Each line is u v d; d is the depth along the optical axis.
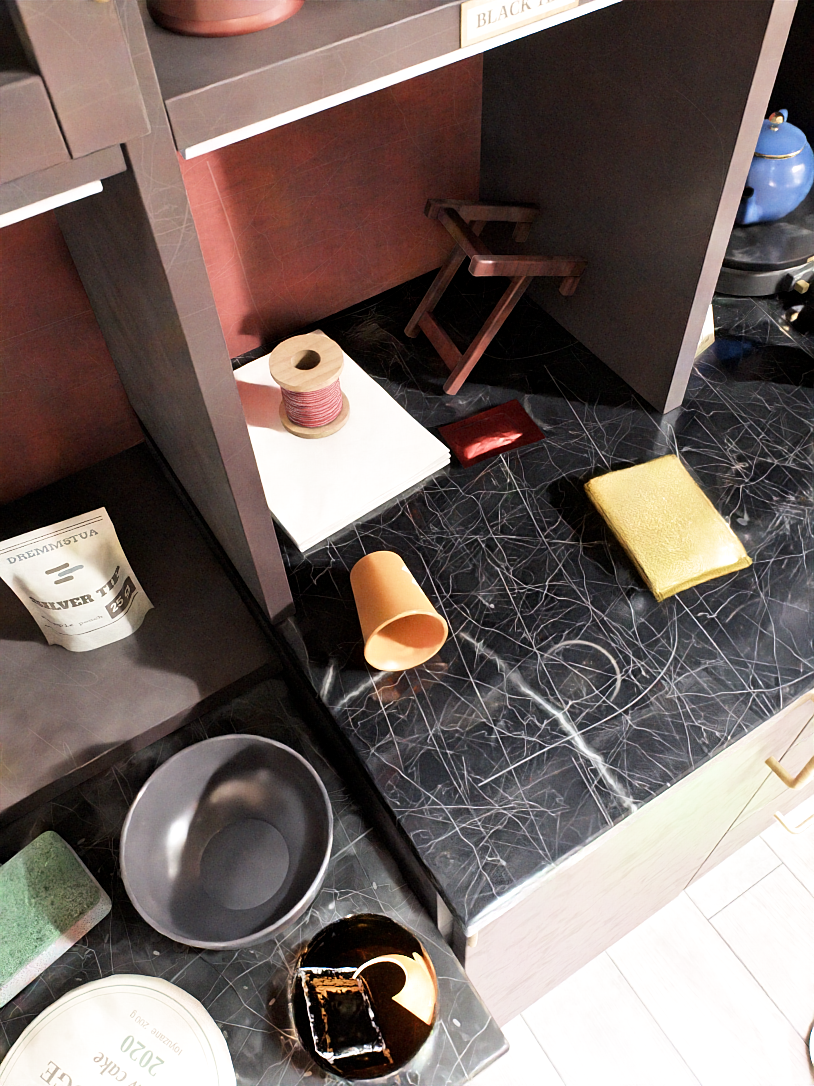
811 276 0.846
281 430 0.766
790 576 0.674
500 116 0.776
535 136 0.747
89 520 0.629
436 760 0.602
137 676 0.701
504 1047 0.565
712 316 0.843
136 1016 0.559
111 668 0.706
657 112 0.620
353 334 0.849
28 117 0.319
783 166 0.787
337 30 0.391
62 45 0.308
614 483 0.709
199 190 0.702
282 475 0.738
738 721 0.609
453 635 0.657
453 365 0.786
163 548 0.771
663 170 0.640
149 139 0.368
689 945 1.317
